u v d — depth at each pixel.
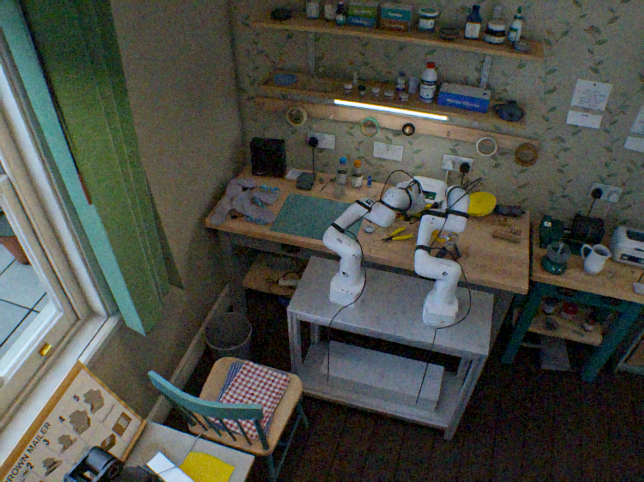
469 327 1.997
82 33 1.219
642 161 2.146
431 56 2.158
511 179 2.438
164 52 1.887
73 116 1.290
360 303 2.099
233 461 1.610
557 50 1.961
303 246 2.343
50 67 1.181
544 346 2.825
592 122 2.103
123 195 1.525
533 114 2.181
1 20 1.100
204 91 2.258
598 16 1.820
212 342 2.731
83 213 1.496
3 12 1.074
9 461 1.291
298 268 3.037
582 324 2.689
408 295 2.127
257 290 3.181
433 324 2.003
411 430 2.479
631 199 2.287
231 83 2.498
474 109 2.104
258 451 1.947
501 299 2.235
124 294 1.707
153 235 1.778
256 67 2.462
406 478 2.298
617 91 1.985
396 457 2.377
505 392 2.620
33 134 1.358
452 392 2.466
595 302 2.266
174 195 2.212
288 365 2.776
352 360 2.499
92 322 1.889
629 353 2.552
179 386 2.616
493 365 2.747
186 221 2.371
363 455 2.389
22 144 1.380
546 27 1.916
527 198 2.479
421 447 2.411
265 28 2.306
